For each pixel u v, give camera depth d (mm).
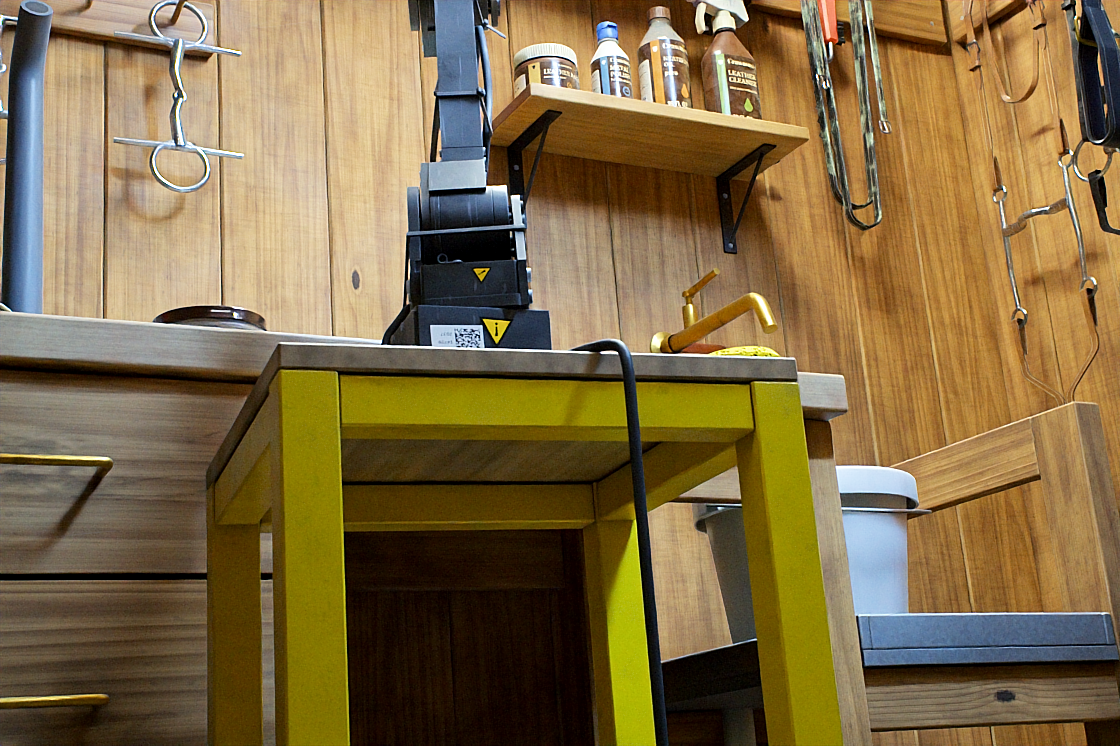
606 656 1195
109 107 1931
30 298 1574
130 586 1191
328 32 2107
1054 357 2413
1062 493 1751
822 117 2404
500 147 2183
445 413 903
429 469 1149
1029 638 1613
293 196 2011
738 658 1699
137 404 1235
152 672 1180
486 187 1145
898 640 1535
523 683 1961
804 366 2320
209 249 1936
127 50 1964
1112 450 2299
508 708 1942
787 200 2400
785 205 2395
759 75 2449
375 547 1878
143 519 1210
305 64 2076
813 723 920
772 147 2245
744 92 2272
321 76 2082
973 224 2571
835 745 921
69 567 1175
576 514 1220
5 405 1188
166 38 1940
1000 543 2394
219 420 1261
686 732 1955
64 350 1209
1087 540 1714
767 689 945
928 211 2532
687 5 2422
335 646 840
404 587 1881
